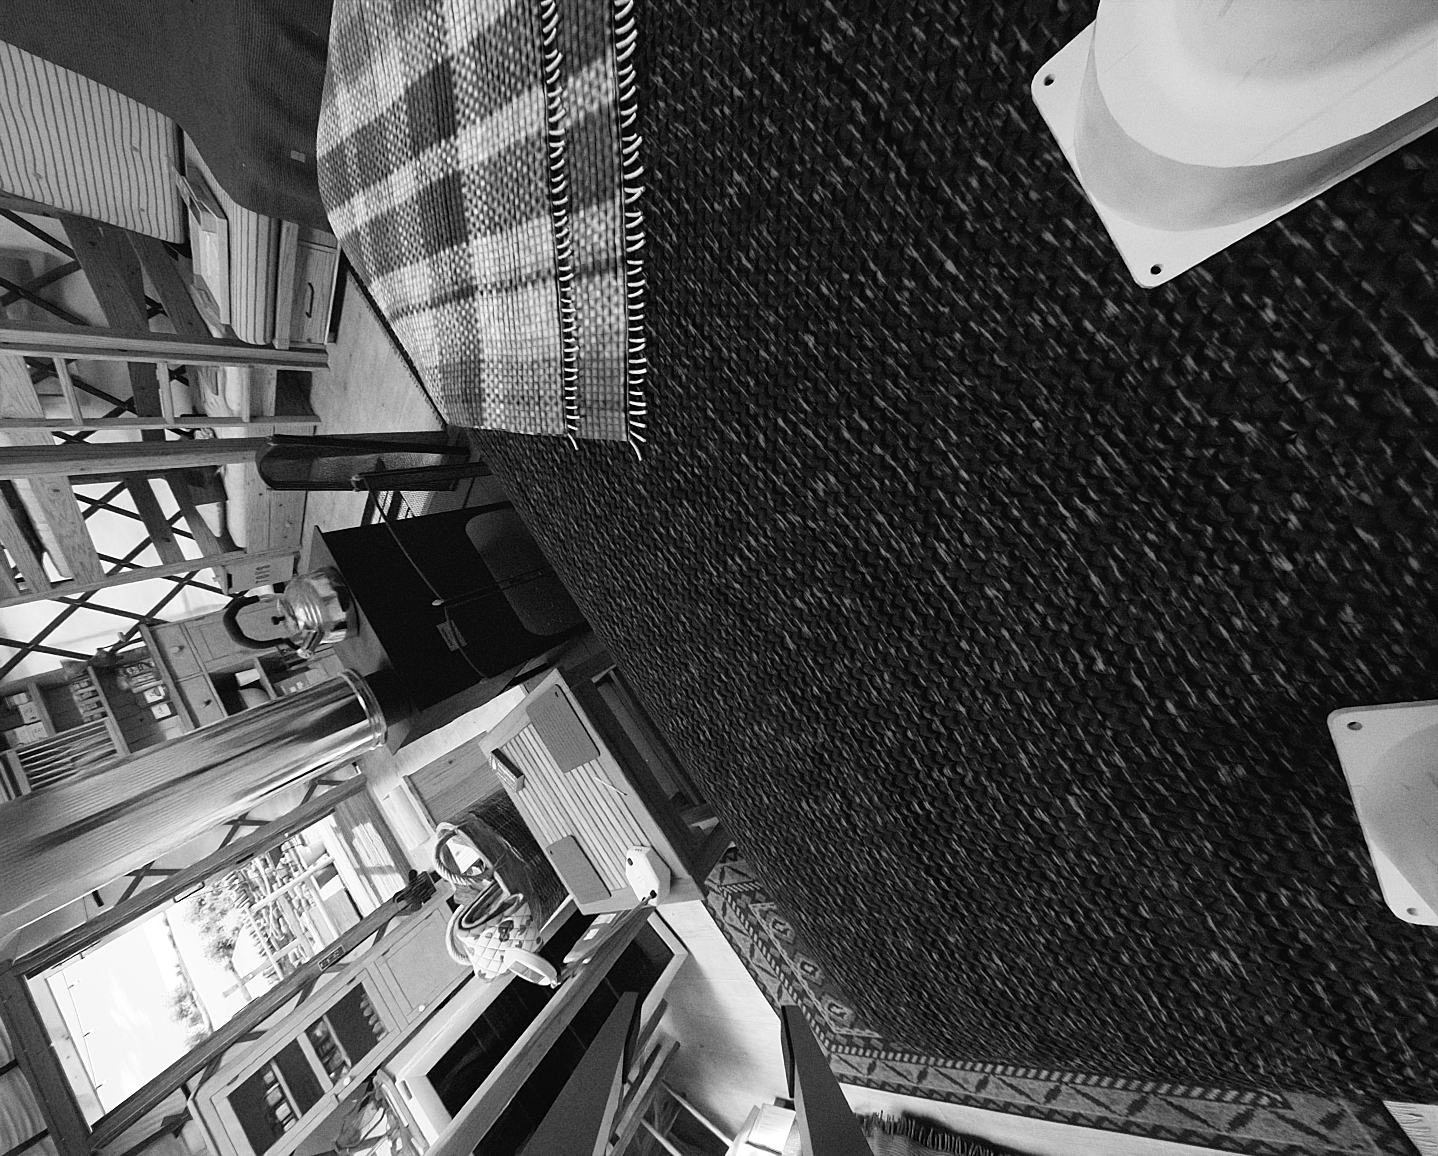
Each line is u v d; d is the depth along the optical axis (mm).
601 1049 175
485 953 1224
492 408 522
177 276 1882
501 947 1237
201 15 1244
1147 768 283
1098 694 287
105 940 3748
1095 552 270
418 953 3041
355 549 1192
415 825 1932
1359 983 250
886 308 296
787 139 300
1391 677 215
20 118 1391
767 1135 1587
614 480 469
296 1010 2722
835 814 428
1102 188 213
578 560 534
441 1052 1282
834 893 454
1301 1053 275
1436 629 204
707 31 308
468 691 1227
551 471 518
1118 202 212
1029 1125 1135
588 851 1086
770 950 1505
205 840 3147
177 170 1651
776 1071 1693
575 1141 138
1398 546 204
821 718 408
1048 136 233
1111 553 265
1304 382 207
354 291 1865
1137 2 159
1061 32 219
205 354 1821
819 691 402
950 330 280
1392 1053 250
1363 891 240
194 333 1805
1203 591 247
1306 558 222
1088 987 338
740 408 372
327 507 2676
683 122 334
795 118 294
